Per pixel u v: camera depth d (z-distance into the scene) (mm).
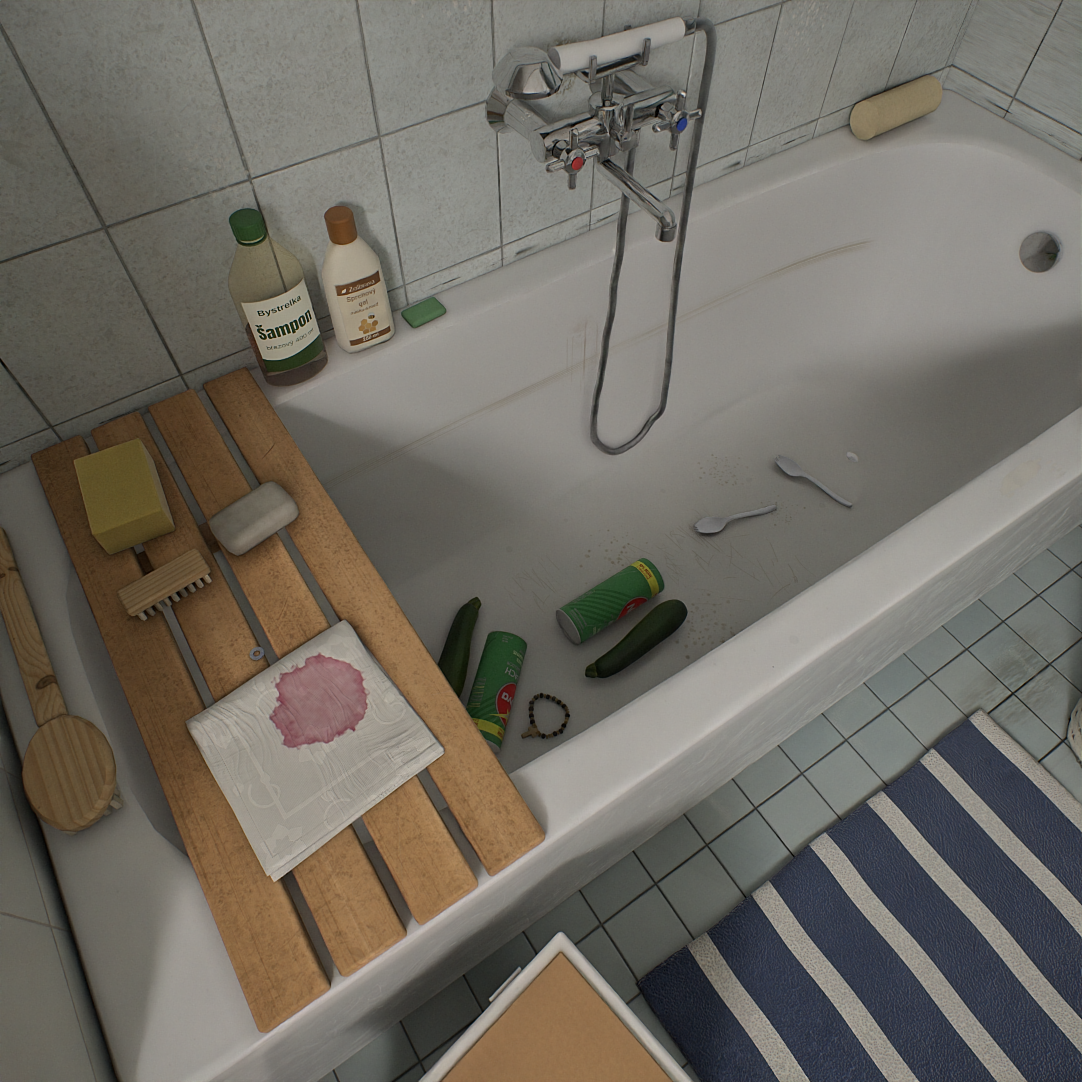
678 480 1484
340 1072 1075
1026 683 1402
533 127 898
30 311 802
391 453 1157
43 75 670
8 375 836
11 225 737
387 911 641
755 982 1132
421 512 1283
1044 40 1252
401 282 1043
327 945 628
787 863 1221
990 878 1213
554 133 882
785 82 1184
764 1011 1113
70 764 686
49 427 907
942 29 1305
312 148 847
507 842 671
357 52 802
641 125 936
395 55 826
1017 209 1316
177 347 925
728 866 1226
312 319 938
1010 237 1342
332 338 1035
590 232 1165
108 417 939
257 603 796
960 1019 1110
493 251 1096
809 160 1274
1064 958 1154
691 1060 1075
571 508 1440
